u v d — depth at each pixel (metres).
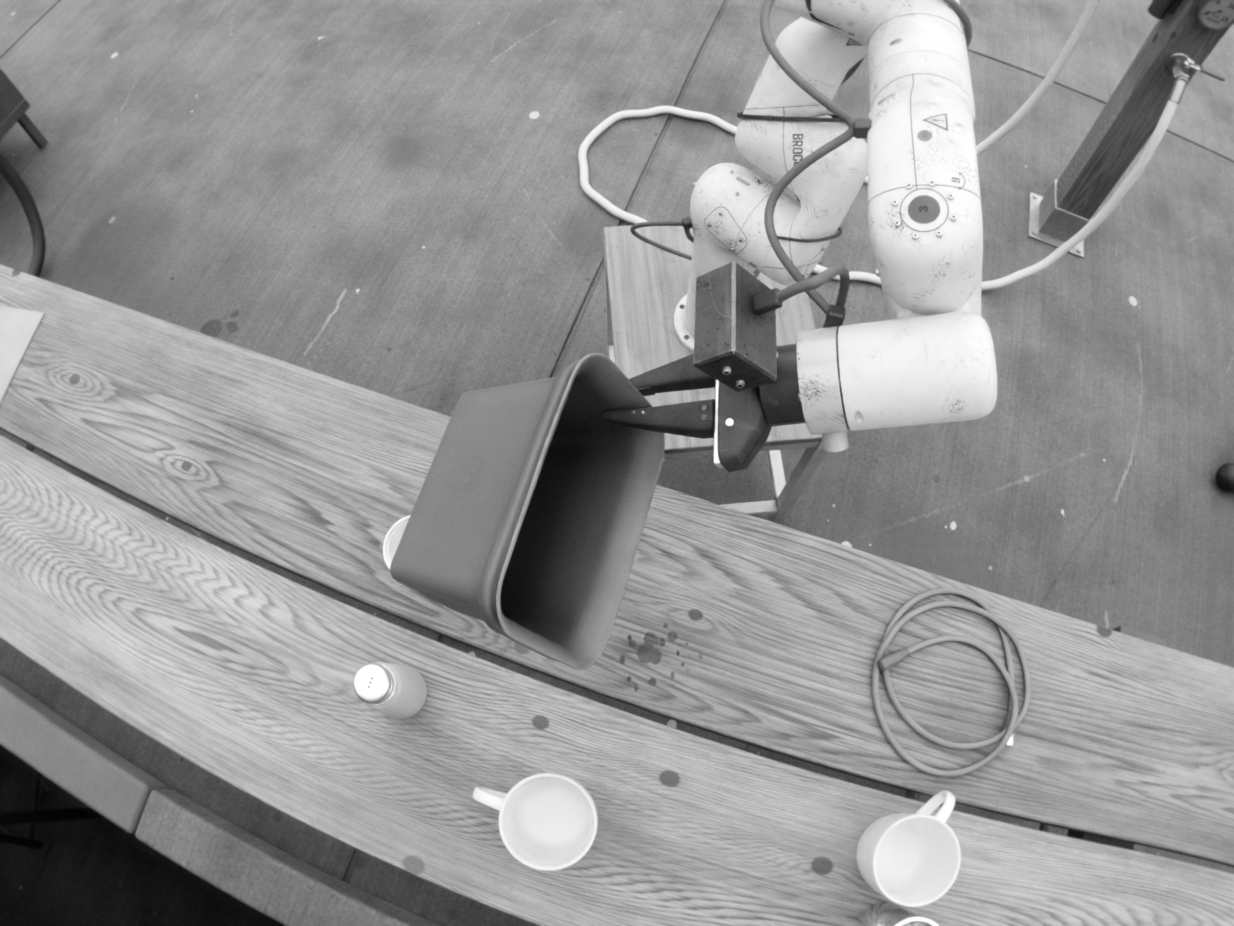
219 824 1.207
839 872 0.691
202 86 2.065
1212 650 1.379
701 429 0.546
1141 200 1.886
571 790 0.720
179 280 1.757
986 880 0.680
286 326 1.695
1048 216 1.753
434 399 1.618
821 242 0.829
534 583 0.587
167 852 1.155
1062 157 1.937
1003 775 0.724
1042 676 0.765
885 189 0.457
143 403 0.900
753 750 1.336
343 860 1.247
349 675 0.771
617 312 1.147
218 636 0.784
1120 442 1.579
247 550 0.826
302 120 1.974
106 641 0.776
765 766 0.736
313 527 0.836
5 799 2.589
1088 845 0.687
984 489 1.536
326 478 0.860
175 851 1.157
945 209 0.436
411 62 2.061
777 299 0.450
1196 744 0.723
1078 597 1.438
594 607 0.560
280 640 0.784
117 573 0.810
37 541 0.823
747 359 0.444
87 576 0.807
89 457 0.870
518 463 0.526
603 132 1.929
